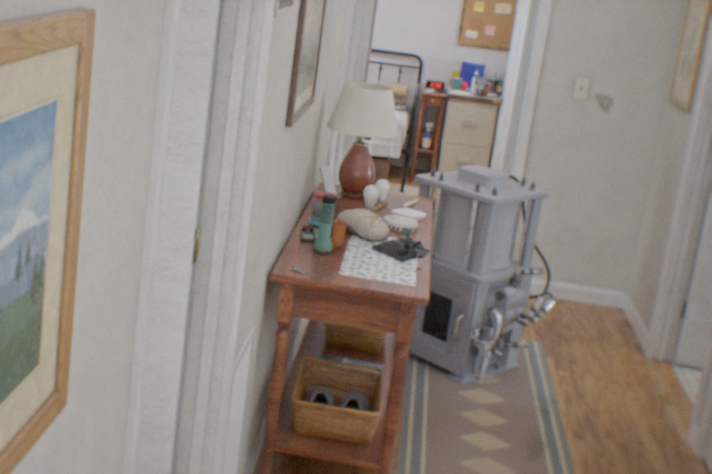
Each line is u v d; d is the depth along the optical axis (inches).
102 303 60.48
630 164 233.85
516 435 169.31
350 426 142.26
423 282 136.90
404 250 147.48
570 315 230.85
